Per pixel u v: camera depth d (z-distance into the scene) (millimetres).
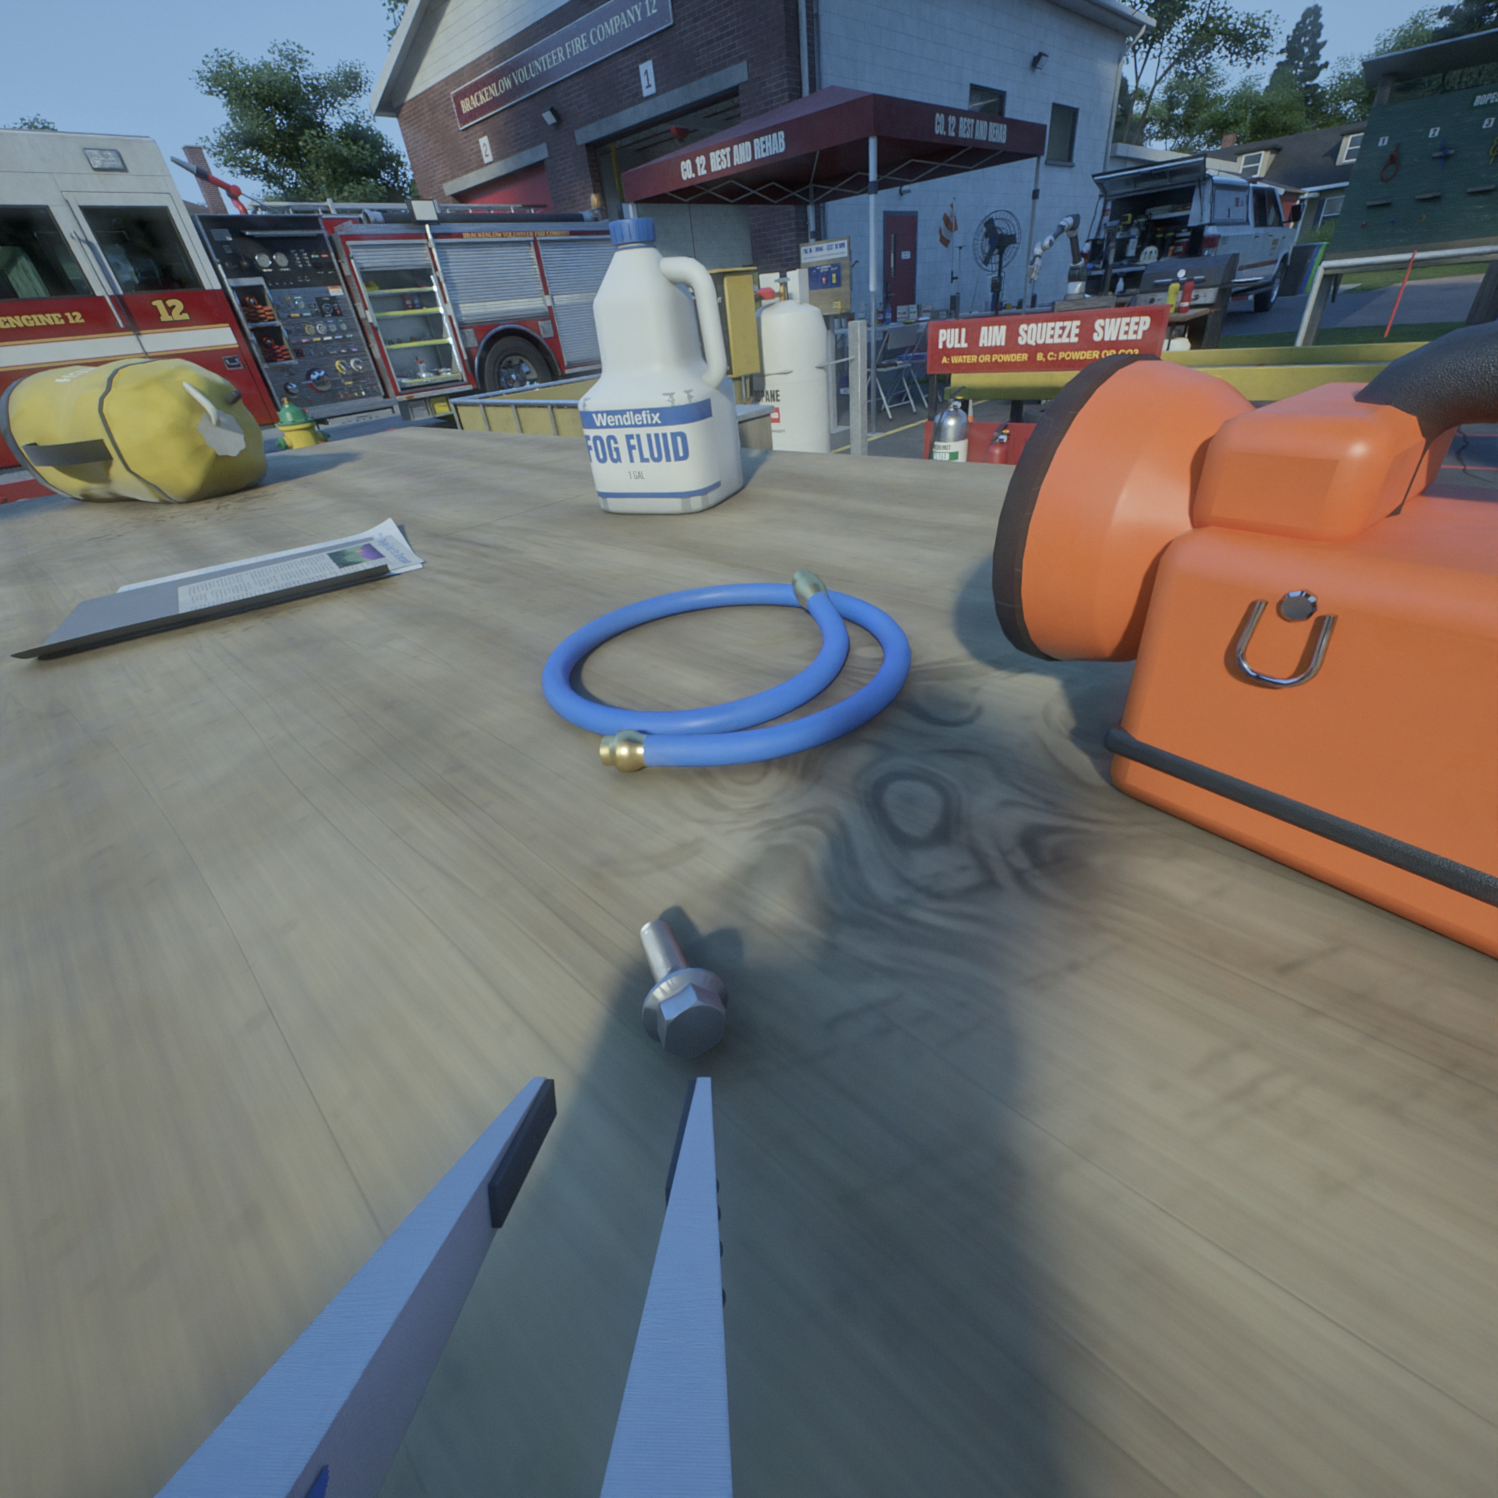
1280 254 12698
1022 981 218
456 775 352
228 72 45160
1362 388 232
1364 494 199
